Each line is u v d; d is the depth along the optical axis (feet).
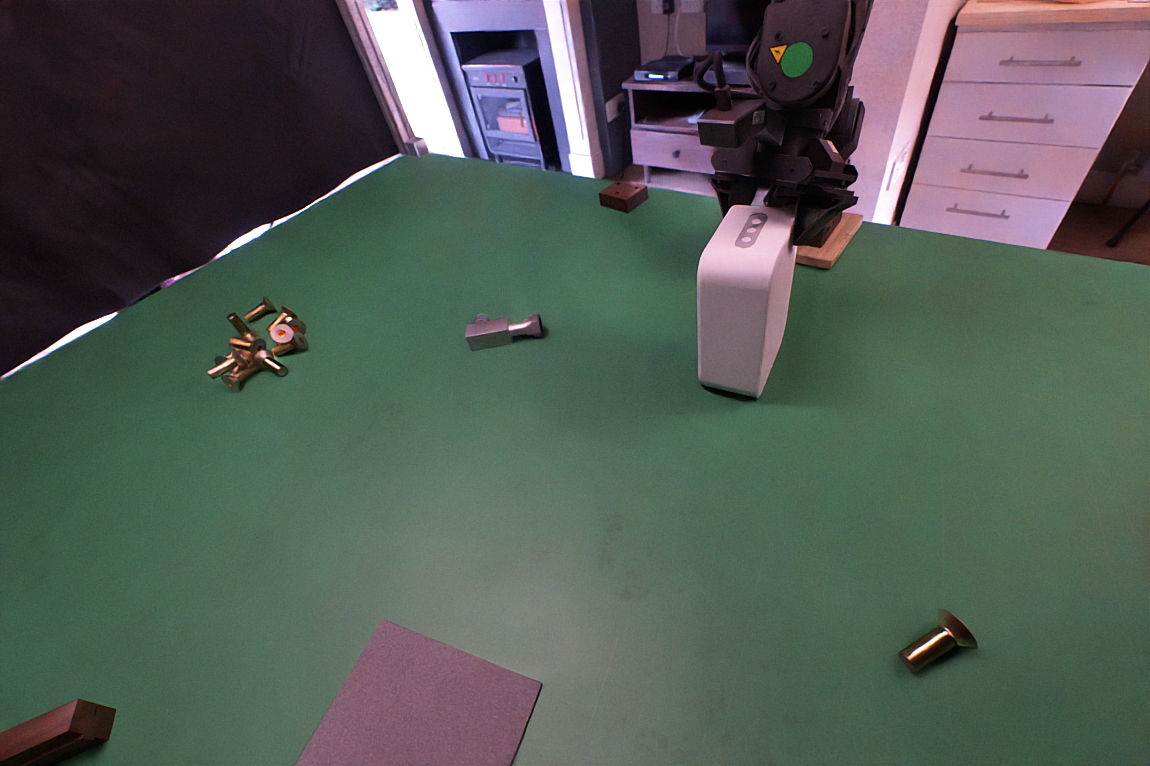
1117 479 1.476
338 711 1.410
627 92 8.432
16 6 2.620
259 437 2.259
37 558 2.004
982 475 1.556
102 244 3.212
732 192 1.758
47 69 2.758
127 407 2.594
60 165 2.958
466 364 2.351
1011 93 4.603
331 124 4.047
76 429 2.542
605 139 8.507
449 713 1.357
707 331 1.734
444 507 1.827
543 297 2.607
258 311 2.932
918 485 1.570
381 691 1.426
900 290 2.176
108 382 2.786
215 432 2.336
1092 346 1.806
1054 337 1.863
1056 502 1.462
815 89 1.321
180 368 2.754
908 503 1.537
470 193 3.644
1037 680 1.194
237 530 1.922
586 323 2.400
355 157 4.280
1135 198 5.884
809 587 1.423
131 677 1.597
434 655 1.468
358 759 1.321
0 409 2.793
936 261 2.262
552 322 2.452
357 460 2.059
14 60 2.671
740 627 1.385
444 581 1.631
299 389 2.444
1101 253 5.545
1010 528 1.436
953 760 1.124
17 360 3.076
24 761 1.392
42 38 2.722
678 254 2.656
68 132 2.914
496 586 1.588
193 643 1.638
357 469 2.026
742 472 1.710
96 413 2.606
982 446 1.621
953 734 1.154
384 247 3.305
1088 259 2.104
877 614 1.347
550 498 1.774
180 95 3.268
